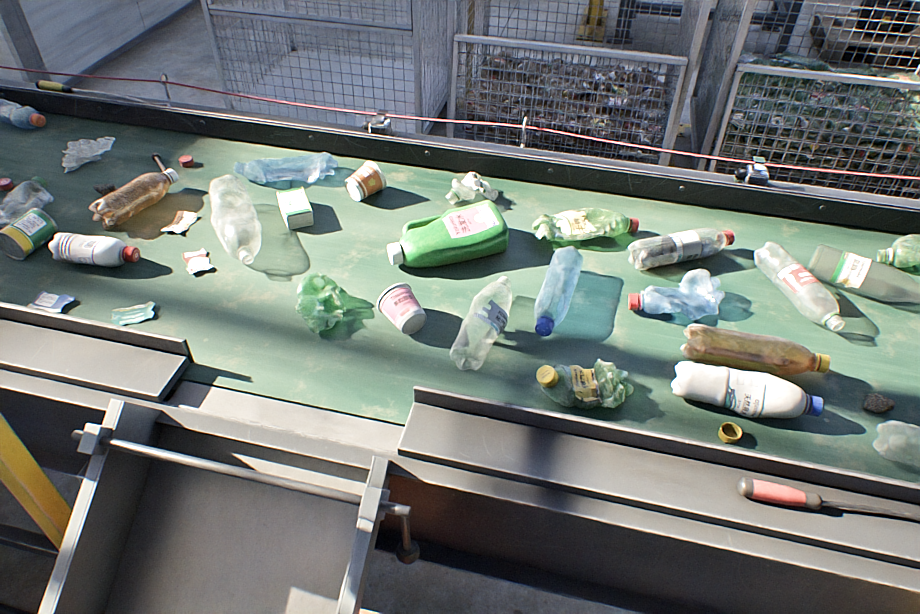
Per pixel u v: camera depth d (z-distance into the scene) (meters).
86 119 1.782
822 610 1.002
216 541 1.005
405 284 1.206
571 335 1.204
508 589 1.718
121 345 1.131
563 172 1.542
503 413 1.014
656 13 4.263
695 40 2.511
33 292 1.272
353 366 1.142
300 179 1.576
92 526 0.934
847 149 2.731
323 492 0.869
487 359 1.158
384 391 1.102
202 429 1.027
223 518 1.014
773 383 1.048
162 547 1.013
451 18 2.677
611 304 1.266
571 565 1.094
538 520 1.025
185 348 1.106
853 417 1.074
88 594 0.952
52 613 0.886
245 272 1.323
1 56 3.502
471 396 1.020
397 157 1.624
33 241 1.330
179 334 1.194
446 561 1.137
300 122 1.721
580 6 4.929
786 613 1.032
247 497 1.018
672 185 1.497
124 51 4.221
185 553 1.006
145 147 1.677
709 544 0.898
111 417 0.951
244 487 1.023
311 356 1.158
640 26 4.646
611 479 0.949
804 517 0.909
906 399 1.103
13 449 1.001
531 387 1.112
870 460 1.014
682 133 3.506
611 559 1.050
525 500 0.943
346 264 1.345
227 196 1.520
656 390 1.111
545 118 2.804
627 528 0.919
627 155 2.904
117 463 0.965
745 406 1.049
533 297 1.278
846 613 0.991
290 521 1.000
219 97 3.763
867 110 2.546
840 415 1.077
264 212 1.475
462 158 1.582
